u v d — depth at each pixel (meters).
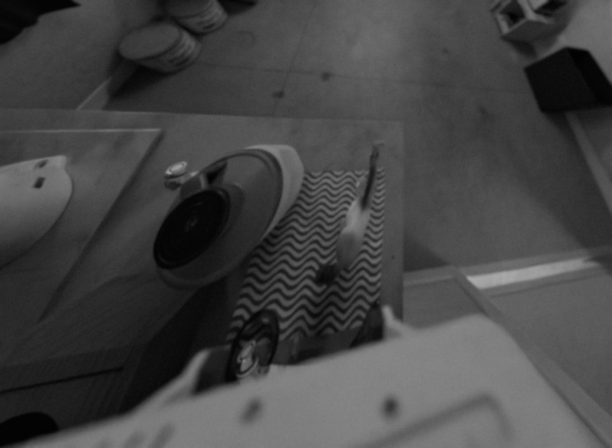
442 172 1.188
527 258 1.061
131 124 0.460
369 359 0.082
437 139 1.291
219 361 0.093
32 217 0.329
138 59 0.928
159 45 0.986
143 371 0.231
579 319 0.978
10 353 0.217
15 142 0.391
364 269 0.428
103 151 0.415
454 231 1.043
